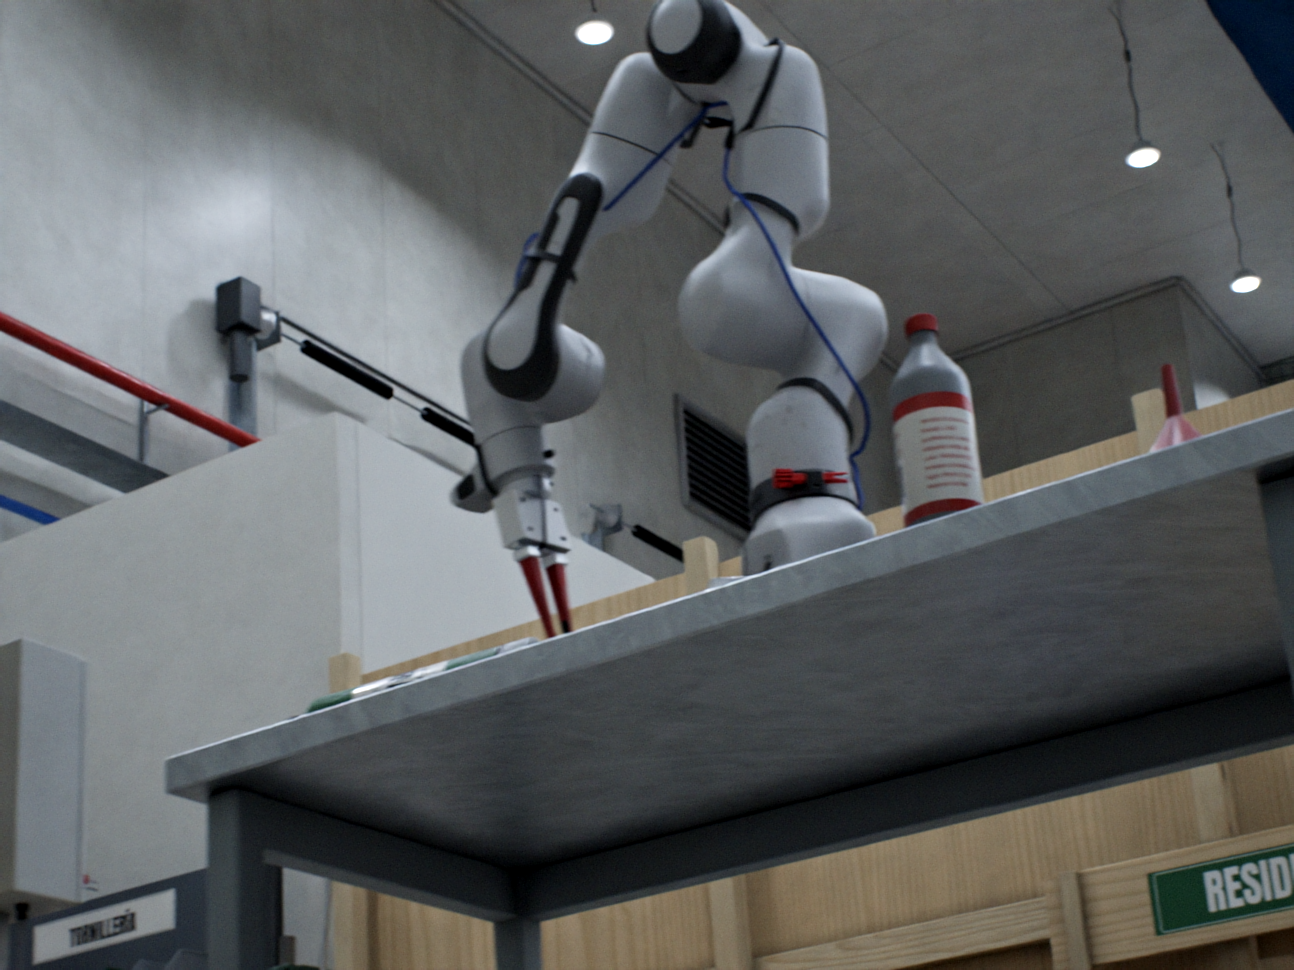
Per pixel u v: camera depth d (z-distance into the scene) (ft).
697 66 8.384
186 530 23.590
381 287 49.090
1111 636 7.716
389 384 48.455
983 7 56.350
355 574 22.420
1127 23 57.482
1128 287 70.749
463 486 8.829
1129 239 67.905
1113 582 7.228
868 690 8.052
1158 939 16.184
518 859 9.846
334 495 22.525
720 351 8.109
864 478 70.167
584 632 7.618
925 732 8.579
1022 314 71.876
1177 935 16.114
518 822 9.295
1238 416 17.479
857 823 9.159
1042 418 71.770
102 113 42.273
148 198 42.854
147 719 23.187
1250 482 6.548
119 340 41.144
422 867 9.432
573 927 19.708
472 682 7.833
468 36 55.102
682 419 59.845
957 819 8.987
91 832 23.217
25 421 37.009
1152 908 16.266
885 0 55.753
